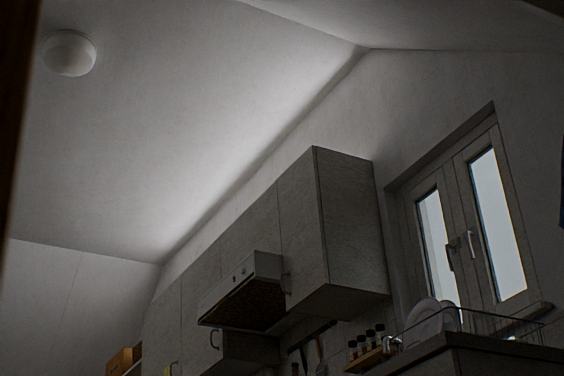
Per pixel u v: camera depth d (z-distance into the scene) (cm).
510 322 261.0
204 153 450.3
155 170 462.0
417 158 331.3
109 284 559.0
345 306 333.5
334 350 353.8
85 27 357.8
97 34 362.1
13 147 44.3
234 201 485.3
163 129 428.1
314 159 342.2
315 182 335.8
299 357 378.7
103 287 558.2
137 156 448.5
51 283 542.4
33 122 415.3
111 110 410.9
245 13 356.8
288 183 357.0
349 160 353.1
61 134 425.9
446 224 315.4
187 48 374.1
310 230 330.8
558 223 257.2
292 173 355.7
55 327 555.6
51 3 343.9
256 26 364.4
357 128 378.0
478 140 309.2
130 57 376.9
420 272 323.3
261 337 394.6
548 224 260.8
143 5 348.5
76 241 529.6
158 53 375.8
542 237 261.9
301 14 339.7
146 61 380.1
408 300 323.5
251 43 374.1
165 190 481.7
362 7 288.3
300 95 410.4
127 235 527.1
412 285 325.9
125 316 573.1
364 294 323.9
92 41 364.3
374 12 291.3
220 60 383.0
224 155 453.3
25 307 541.8
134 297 570.2
